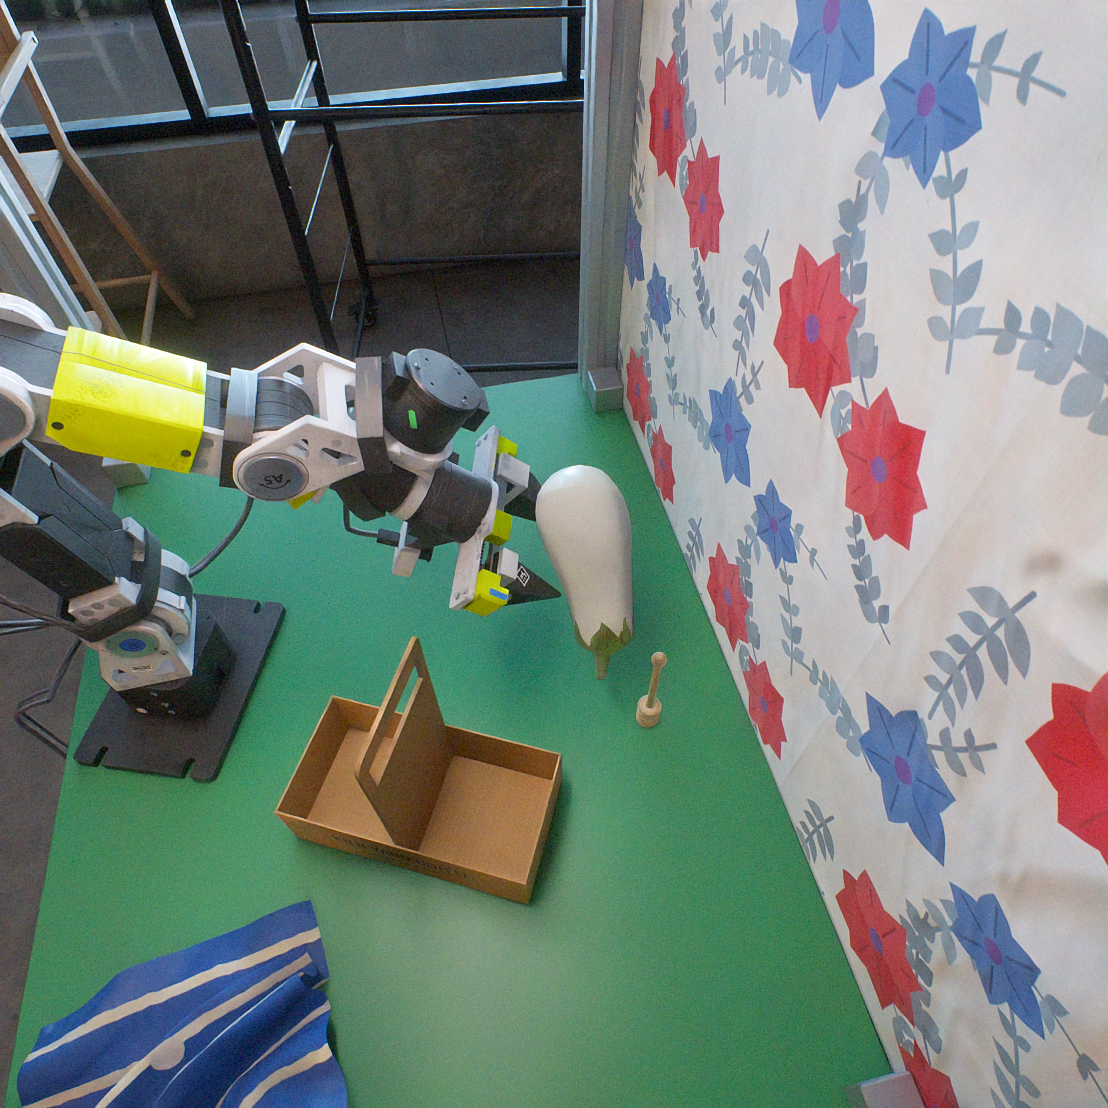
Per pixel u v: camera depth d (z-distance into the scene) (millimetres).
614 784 639
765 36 440
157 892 590
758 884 590
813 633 517
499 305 2323
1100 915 305
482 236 2397
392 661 712
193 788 640
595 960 558
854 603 455
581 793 634
